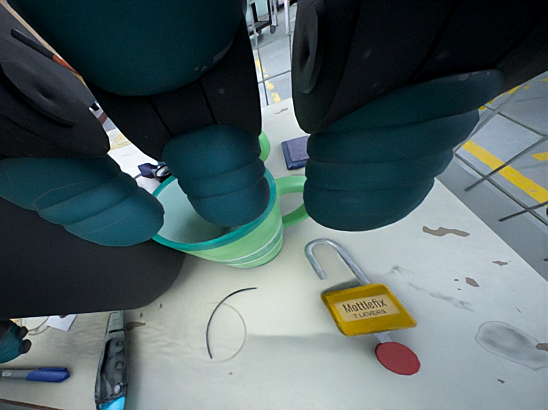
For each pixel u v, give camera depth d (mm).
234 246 98
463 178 193
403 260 146
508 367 103
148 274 138
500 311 115
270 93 2178
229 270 192
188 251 100
